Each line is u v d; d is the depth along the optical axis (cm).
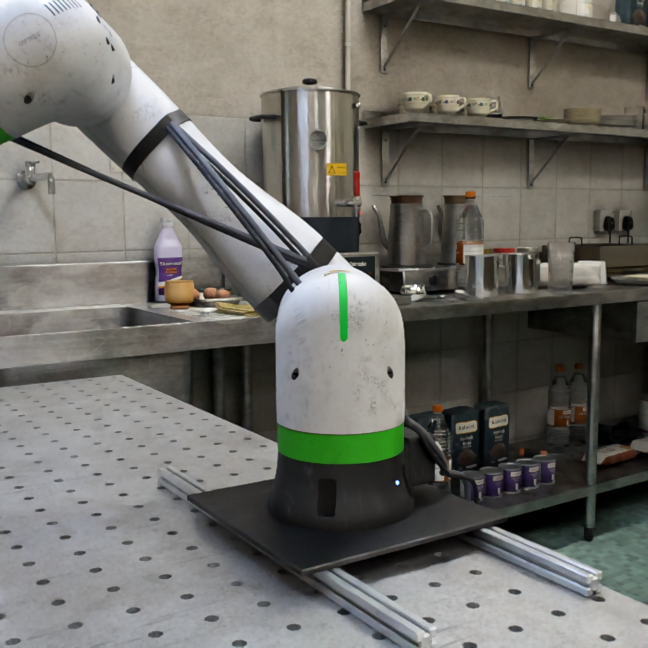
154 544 89.3
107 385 174.7
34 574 82.0
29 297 235.1
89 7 83.6
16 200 232.5
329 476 85.8
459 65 312.6
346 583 74.6
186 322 198.0
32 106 83.2
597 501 331.7
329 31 281.3
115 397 162.9
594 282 286.7
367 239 297.2
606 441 335.5
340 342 84.0
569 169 348.5
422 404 318.2
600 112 327.9
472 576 80.8
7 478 113.4
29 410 152.4
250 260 102.1
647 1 341.4
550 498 276.8
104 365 191.7
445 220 292.9
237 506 92.9
